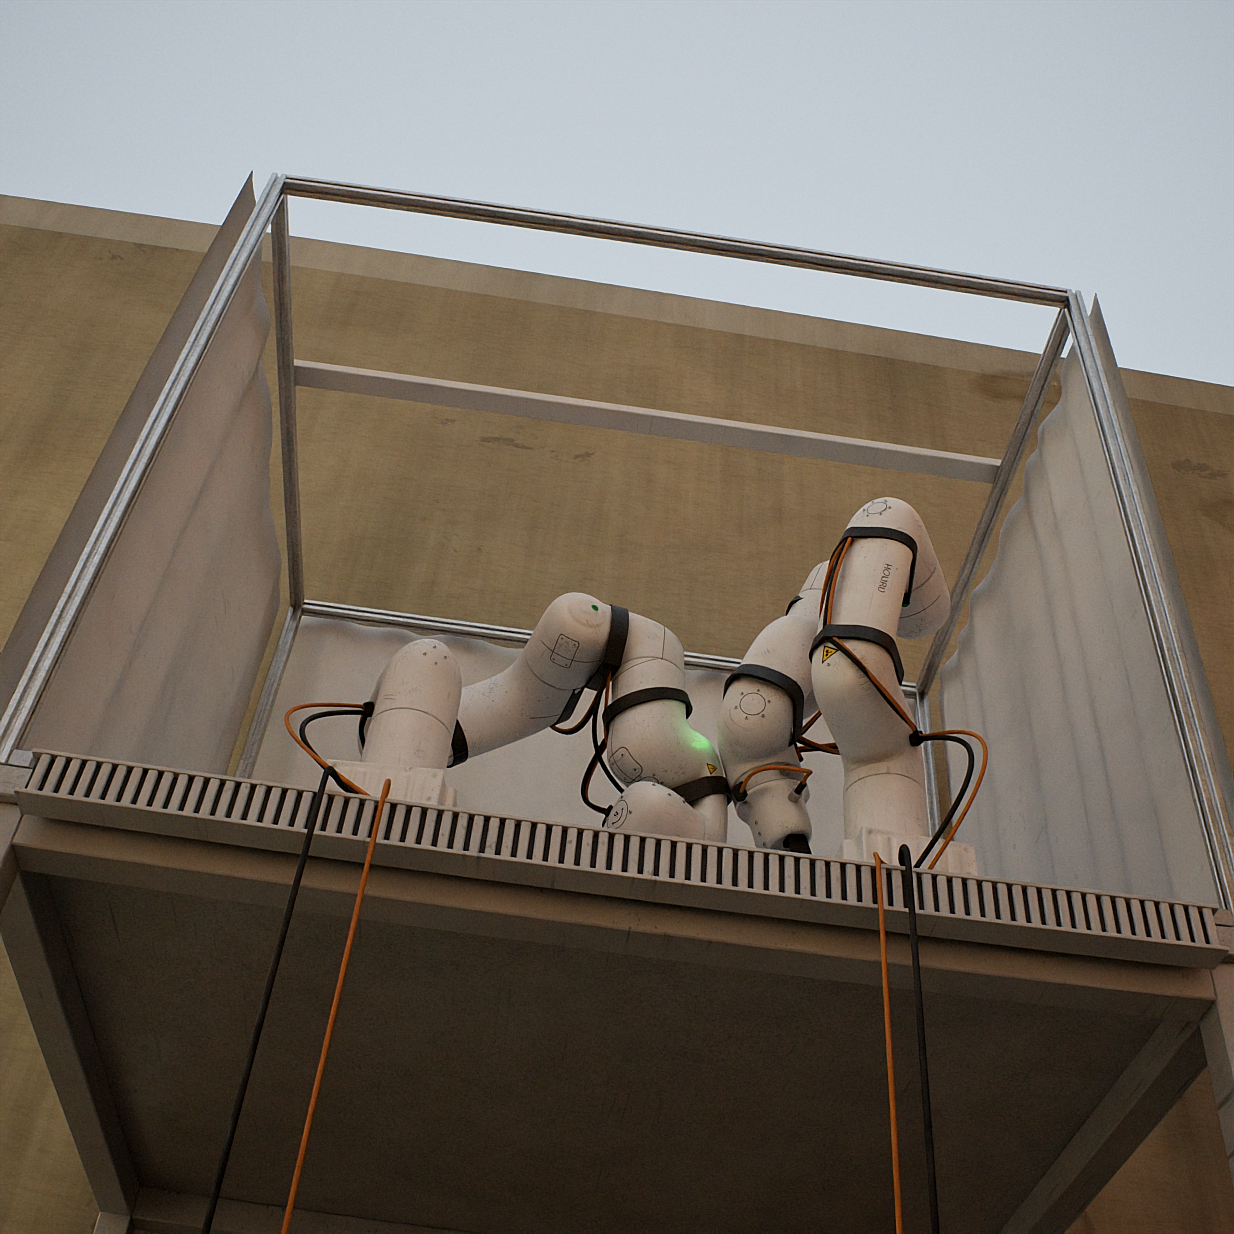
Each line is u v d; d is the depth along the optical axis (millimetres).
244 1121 1521
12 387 2803
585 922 1142
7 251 3121
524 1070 1394
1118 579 1664
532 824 1157
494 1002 1308
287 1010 1348
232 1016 1364
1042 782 1852
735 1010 1288
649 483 2856
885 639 1373
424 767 1322
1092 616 1765
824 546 2795
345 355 3015
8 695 1255
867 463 2128
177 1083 1472
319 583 2544
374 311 3139
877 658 1364
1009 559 2131
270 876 1135
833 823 2264
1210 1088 2070
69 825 1144
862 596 1408
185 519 1714
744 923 1159
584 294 3294
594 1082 1400
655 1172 1531
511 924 1150
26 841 1128
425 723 1353
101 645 1497
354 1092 1453
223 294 1660
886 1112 1403
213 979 1319
